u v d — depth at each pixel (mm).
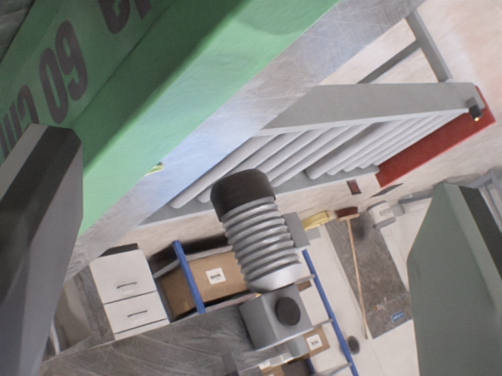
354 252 6100
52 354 3674
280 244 973
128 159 148
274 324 946
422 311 105
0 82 176
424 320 104
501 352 75
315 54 262
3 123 176
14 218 79
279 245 972
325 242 6336
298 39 242
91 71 137
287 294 990
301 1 108
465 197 103
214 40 110
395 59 2069
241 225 980
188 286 4451
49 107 154
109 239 418
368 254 6694
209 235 4831
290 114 1342
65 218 98
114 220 380
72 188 100
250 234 975
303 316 991
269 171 1812
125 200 351
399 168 2359
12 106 170
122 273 3908
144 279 3992
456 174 7150
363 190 5625
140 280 3970
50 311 95
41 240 84
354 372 5069
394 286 6745
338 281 6204
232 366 920
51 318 96
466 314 87
